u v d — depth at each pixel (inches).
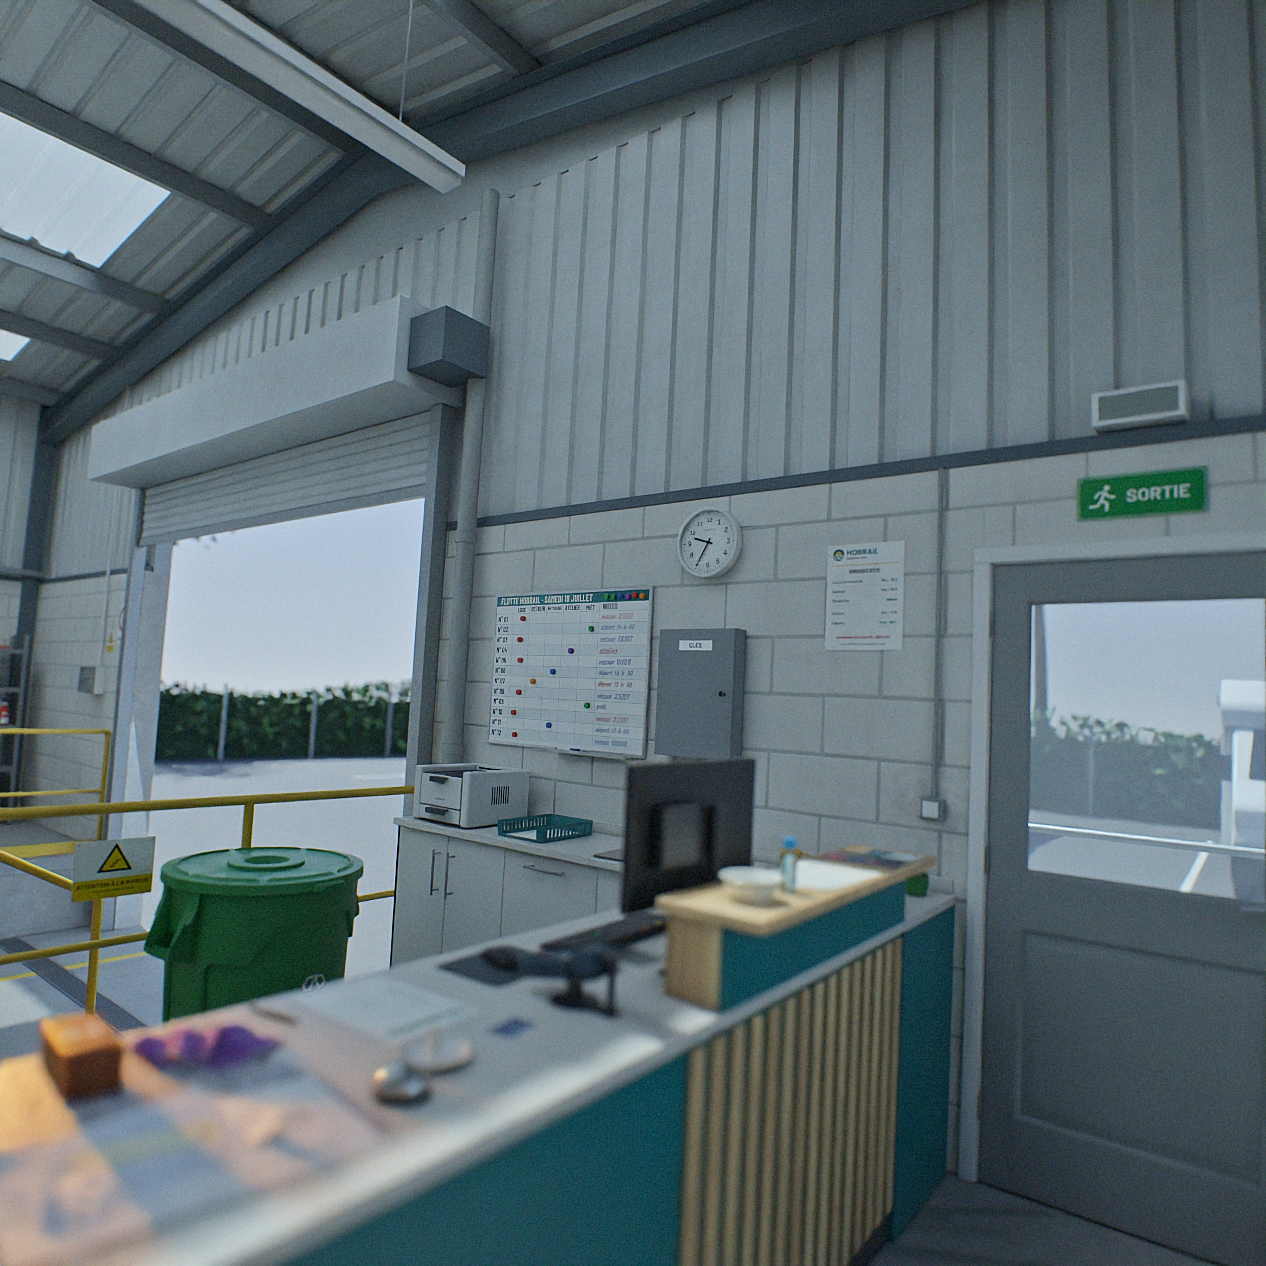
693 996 66.06
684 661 136.83
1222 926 92.99
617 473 156.63
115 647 286.43
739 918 63.35
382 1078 47.65
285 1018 58.06
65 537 334.29
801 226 138.17
